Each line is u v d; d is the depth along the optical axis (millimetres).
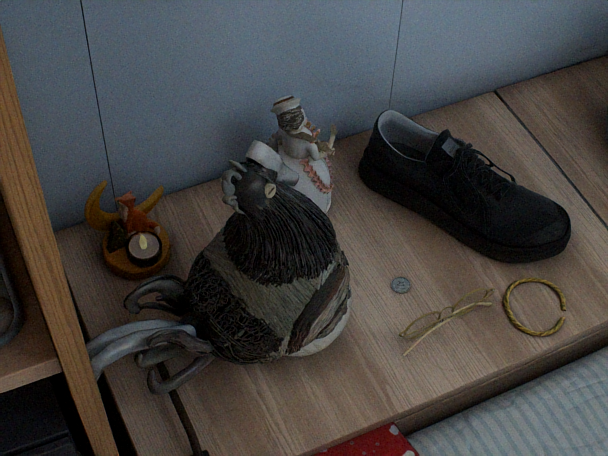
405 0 1213
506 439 1085
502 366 1127
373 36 1238
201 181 1302
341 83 1279
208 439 1056
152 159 1228
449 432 1096
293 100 1142
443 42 1307
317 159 1186
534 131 1378
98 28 1035
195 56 1130
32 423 647
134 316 1157
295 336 1008
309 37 1189
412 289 1195
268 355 1017
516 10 1323
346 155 1335
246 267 987
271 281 973
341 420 1077
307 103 1280
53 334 556
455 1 1255
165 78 1135
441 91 1386
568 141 1368
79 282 1185
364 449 1076
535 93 1430
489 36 1340
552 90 1436
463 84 1397
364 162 1288
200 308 991
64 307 542
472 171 1201
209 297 991
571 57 1466
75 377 600
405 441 1085
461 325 1162
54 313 542
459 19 1286
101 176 1209
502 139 1365
